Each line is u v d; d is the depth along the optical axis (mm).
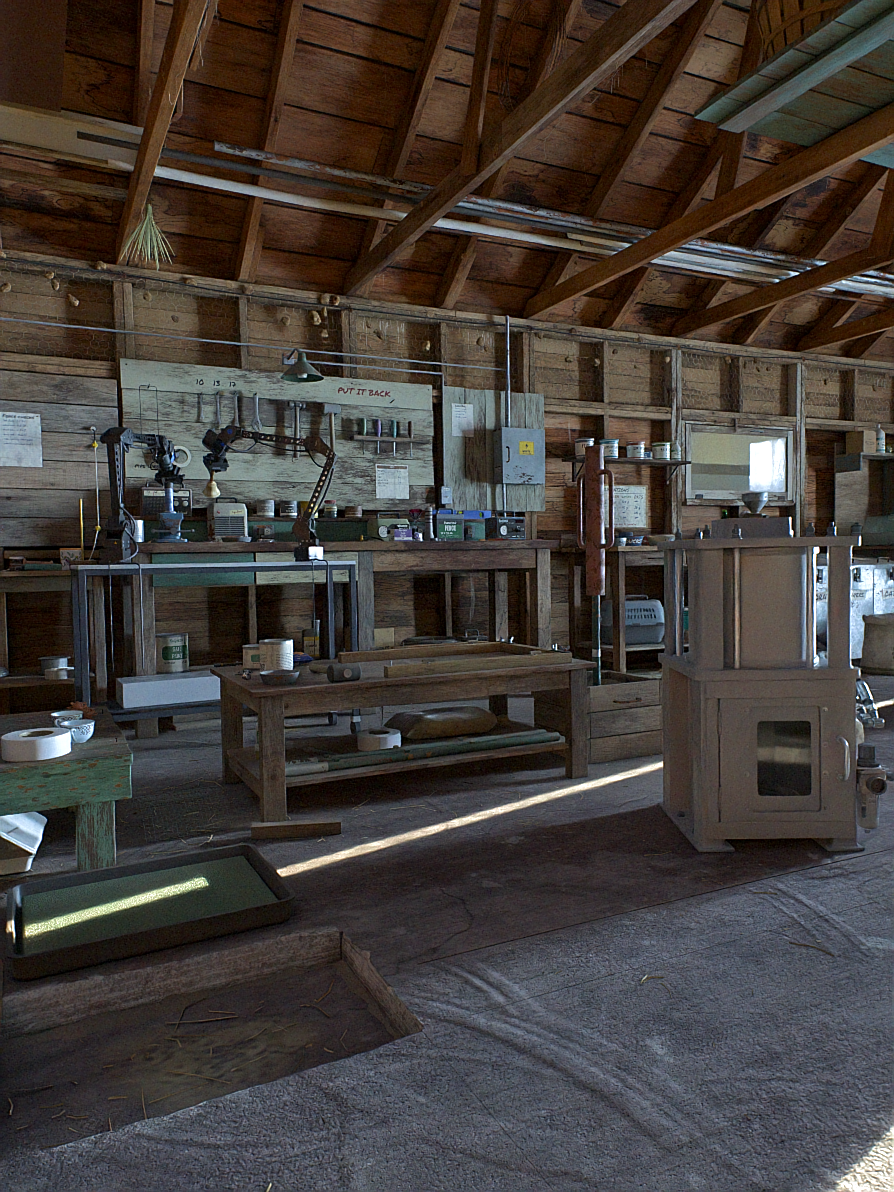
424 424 5127
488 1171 1130
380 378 5108
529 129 3048
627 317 5822
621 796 2834
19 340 4169
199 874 2108
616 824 2541
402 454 5069
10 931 1765
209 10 2385
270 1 3623
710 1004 1531
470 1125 1219
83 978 1671
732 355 6224
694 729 2359
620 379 5897
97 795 2160
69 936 1781
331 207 3977
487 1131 1206
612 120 4519
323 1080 1328
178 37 2497
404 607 5226
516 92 4242
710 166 4817
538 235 4425
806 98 3128
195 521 4434
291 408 4762
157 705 3504
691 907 1943
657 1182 1108
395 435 5045
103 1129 1332
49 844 2467
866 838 2398
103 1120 1352
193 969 1736
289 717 4362
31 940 1768
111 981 1676
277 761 2573
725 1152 1162
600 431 5776
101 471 4338
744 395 6407
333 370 4977
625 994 1567
